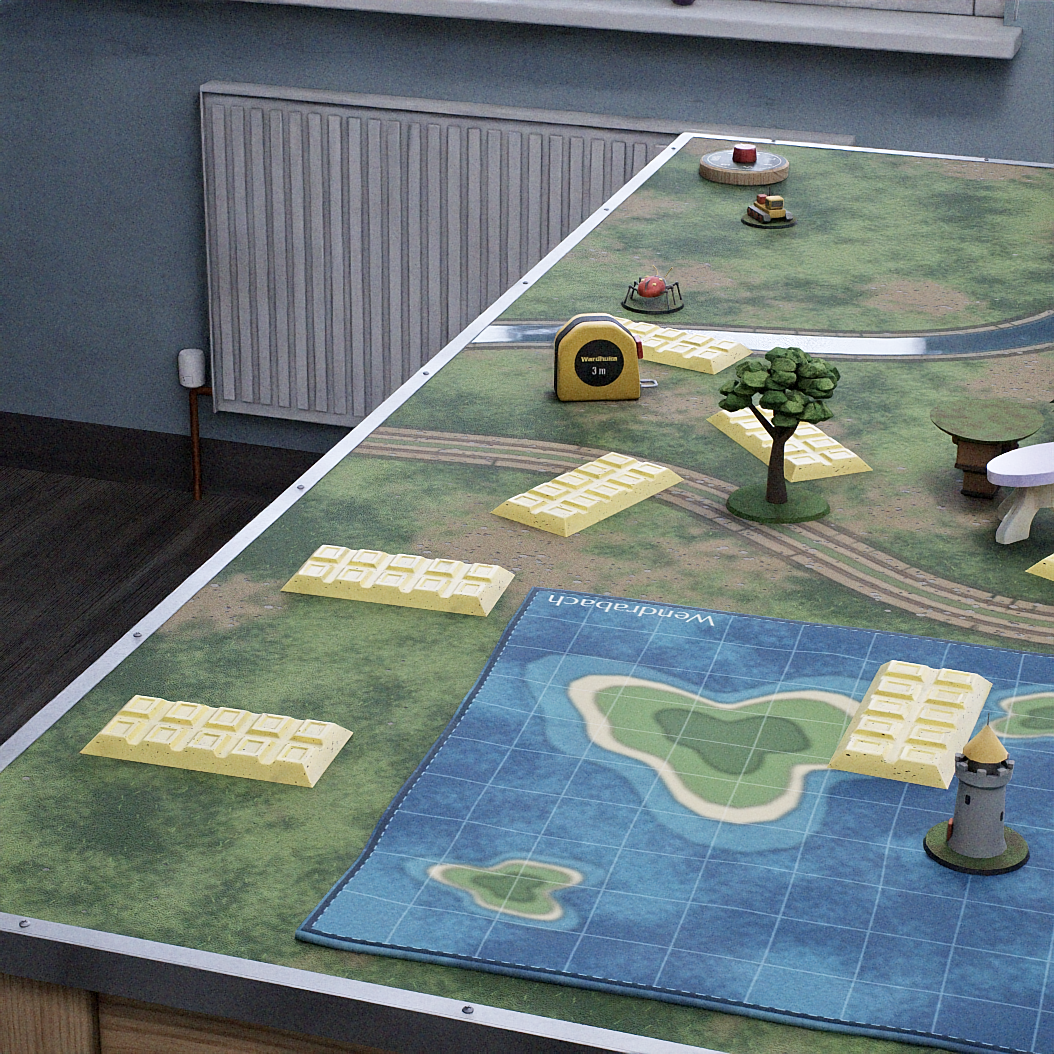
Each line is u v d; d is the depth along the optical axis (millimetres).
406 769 1478
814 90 3674
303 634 1650
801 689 1576
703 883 1356
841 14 3621
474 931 1306
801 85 3678
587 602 1693
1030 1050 1213
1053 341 2239
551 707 1550
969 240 2538
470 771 1469
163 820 1419
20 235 4192
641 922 1319
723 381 2129
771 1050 1217
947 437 2008
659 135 3725
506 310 2305
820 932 1312
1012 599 1716
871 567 1764
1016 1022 1236
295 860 1379
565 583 1732
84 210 4135
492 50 3808
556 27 3762
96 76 4036
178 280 4129
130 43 3995
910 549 1795
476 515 1845
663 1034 1228
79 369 4254
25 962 1311
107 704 1553
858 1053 1216
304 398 4077
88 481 4303
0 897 1340
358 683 1584
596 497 1860
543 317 2287
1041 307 2332
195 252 4099
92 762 1482
